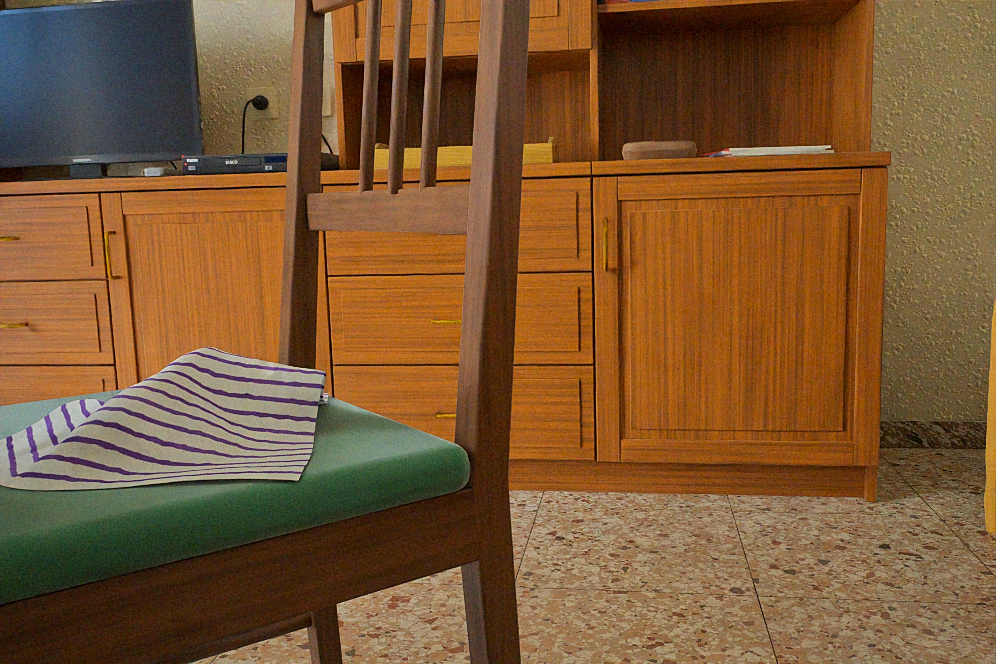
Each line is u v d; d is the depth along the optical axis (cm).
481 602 70.1
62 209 201.8
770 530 173.0
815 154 175.4
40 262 204.5
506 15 65.7
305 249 97.6
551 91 225.2
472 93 228.3
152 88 216.5
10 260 205.5
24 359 209.1
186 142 216.9
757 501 189.4
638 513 184.3
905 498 188.6
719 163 178.3
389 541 64.4
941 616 136.3
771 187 178.6
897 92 214.2
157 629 55.4
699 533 172.4
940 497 188.6
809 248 179.4
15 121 224.5
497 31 66.0
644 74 221.3
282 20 233.9
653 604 143.0
